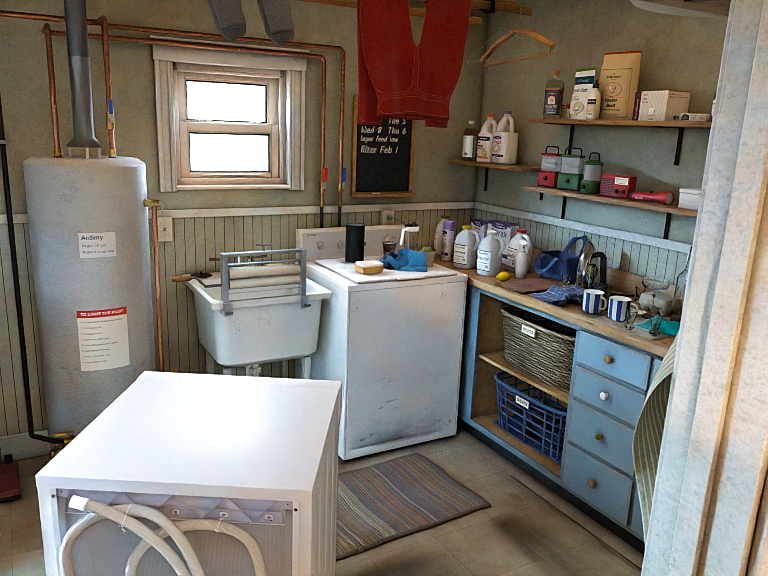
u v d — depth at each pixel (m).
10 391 3.139
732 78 0.727
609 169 3.243
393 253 3.502
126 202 2.711
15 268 2.970
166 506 1.459
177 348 3.483
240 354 3.051
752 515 0.755
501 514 2.923
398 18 2.274
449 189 4.087
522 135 3.765
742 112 0.720
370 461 3.335
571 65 3.398
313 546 1.510
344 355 3.162
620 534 2.781
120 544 1.486
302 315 3.145
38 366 3.173
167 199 3.287
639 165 3.087
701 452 0.789
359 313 3.125
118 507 1.445
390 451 3.445
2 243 2.979
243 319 3.004
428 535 2.753
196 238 3.396
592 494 2.803
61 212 2.603
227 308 2.904
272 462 1.541
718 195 0.753
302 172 3.573
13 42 2.827
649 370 2.494
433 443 3.550
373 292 3.136
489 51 2.687
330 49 3.465
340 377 3.225
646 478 1.073
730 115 0.732
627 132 3.130
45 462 3.204
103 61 3.008
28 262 3.047
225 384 1.981
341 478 3.146
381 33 2.250
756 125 0.697
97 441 1.606
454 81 2.434
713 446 0.774
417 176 3.954
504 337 3.393
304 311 3.144
